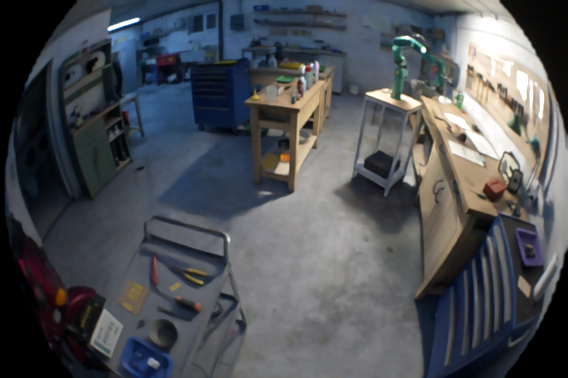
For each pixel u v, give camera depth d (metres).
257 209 2.290
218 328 0.990
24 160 2.215
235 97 3.030
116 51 4.614
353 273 1.781
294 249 1.956
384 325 1.426
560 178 0.452
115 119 2.418
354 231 2.109
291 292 1.659
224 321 1.023
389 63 4.556
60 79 1.310
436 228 1.545
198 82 2.956
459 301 1.048
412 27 3.654
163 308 0.733
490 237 0.898
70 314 0.646
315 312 1.537
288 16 4.572
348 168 2.836
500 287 0.662
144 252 0.921
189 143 3.227
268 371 1.193
